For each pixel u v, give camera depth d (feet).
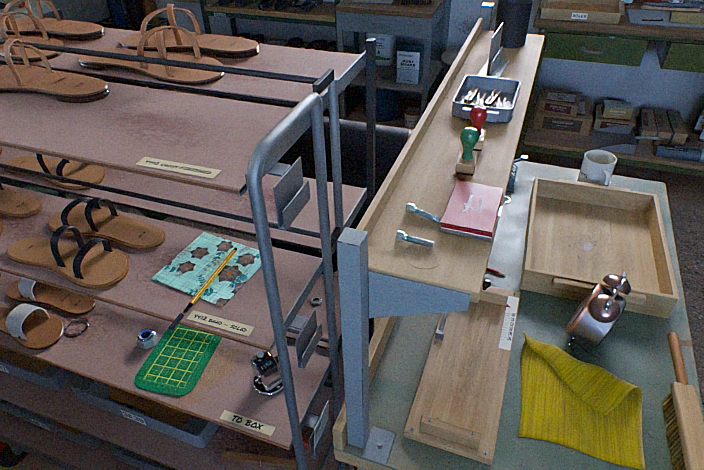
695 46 7.926
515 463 2.793
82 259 2.851
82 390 4.283
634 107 10.565
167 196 3.545
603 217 4.419
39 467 5.761
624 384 3.034
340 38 10.056
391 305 2.222
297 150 4.728
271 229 3.225
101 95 2.587
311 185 3.599
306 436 4.118
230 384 3.432
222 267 2.910
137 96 2.612
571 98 9.963
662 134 9.405
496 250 4.154
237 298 2.767
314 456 3.274
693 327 7.033
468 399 3.046
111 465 4.951
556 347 3.299
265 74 2.426
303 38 12.267
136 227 3.238
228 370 3.520
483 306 3.616
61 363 3.607
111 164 2.096
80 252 2.875
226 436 4.138
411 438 2.909
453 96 3.428
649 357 3.304
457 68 3.652
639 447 2.838
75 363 3.604
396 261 2.176
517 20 3.953
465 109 3.083
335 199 2.850
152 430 4.198
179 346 3.682
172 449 4.065
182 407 3.307
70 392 4.503
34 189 9.514
